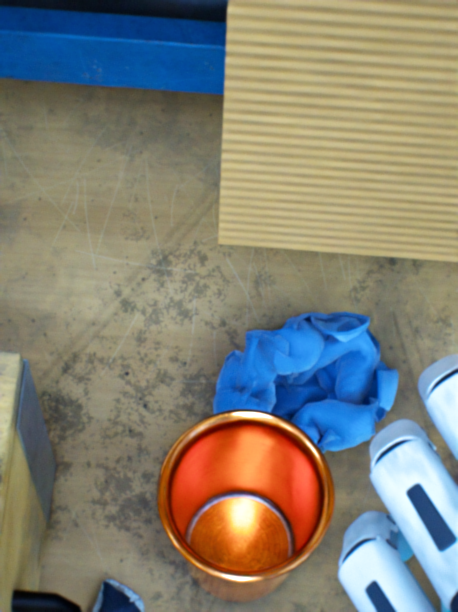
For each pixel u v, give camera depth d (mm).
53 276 853
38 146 886
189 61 848
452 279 857
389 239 593
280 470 756
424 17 454
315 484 715
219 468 766
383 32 463
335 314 815
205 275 855
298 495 756
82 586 783
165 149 887
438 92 492
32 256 858
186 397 825
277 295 851
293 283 854
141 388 827
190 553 689
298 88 496
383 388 793
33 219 867
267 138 528
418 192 556
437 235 587
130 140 889
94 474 807
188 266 857
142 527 796
